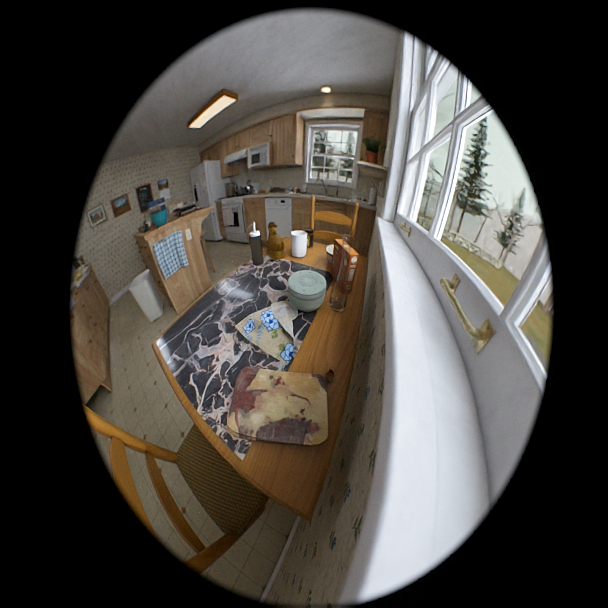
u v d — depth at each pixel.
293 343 0.337
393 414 0.082
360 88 0.930
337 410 0.248
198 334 0.334
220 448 0.176
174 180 2.018
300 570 0.110
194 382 0.244
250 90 0.973
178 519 0.104
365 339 0.541
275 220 2.357
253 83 0.859
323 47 0.453
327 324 0.402
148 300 1.087
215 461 0.320
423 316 0.154
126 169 0.879
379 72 0.604
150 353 0.931
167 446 0.511
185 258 1.233
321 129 1.779
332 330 0.388
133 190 1.198
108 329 0.909
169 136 1.173
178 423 0.643
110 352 0.731
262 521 0.406
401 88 0.303
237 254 2.551
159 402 0.681
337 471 0.268
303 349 0.341
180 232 1.114
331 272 0.585
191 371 0.260
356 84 0.877
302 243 0.652
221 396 0.239
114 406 0.449
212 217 2.735
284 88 1.049
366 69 0.619
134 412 0.531
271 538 0.349
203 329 0.349
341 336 0.375
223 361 0.294
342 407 0.254
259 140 1.866
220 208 2.697
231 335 0.348
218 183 2.534
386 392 0.102
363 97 1.038
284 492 0.148
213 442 0.180
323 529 0.156
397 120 0.414
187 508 0.324
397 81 0.407
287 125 1.604
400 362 0.109
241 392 0.235
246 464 0.169
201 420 0.198
